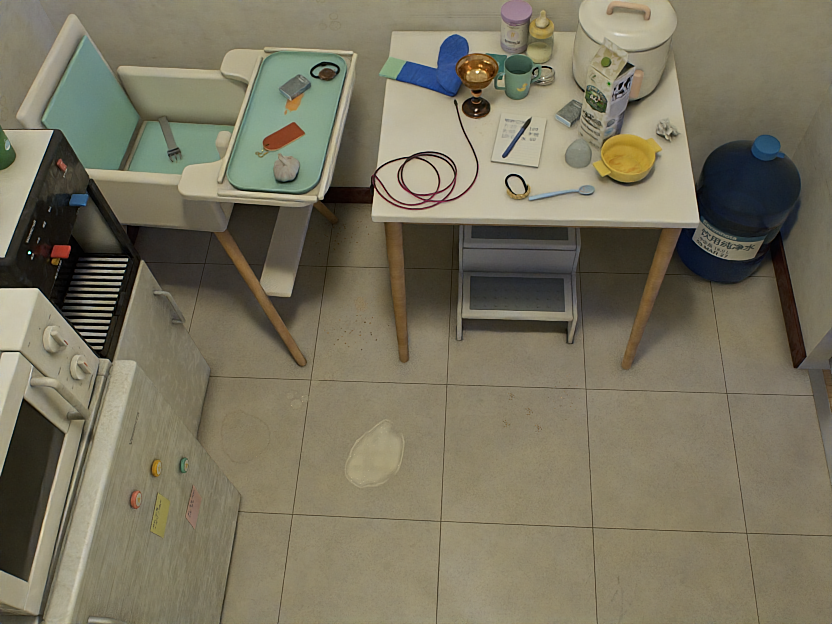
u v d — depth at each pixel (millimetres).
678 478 2126
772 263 2457
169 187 1811
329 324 2421
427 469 2174
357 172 2530
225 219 1925
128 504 1401
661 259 1821
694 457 2154
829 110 2097
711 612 1949
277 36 2070
